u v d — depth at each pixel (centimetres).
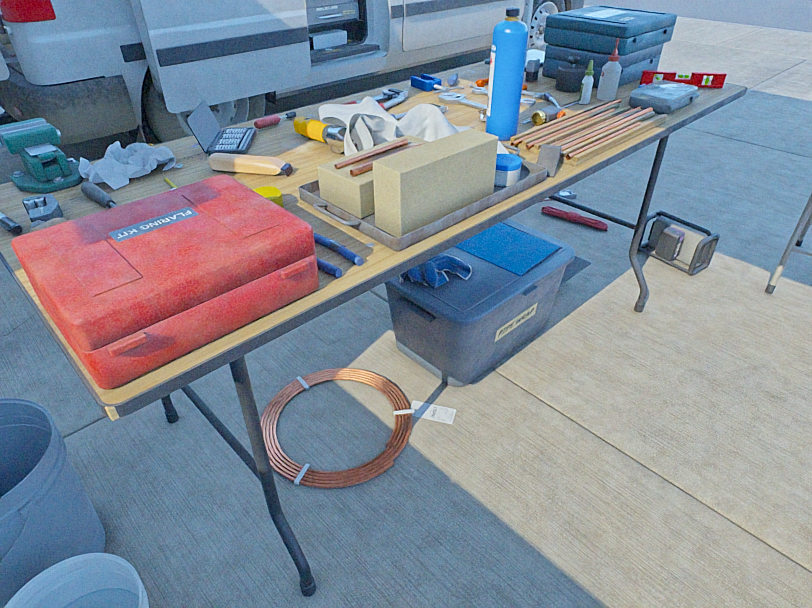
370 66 346.3
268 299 70.8
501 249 170.8
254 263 66.8
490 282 156.8
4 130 106.9
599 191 275.7
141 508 132.3
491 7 394.7
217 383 166.6
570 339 182.6
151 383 62.2
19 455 119.9
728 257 224.1
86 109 244.2
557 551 123.0
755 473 139.5
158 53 237.4
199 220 72.1
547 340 182.2
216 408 158.3
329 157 117.2
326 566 120.5
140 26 240.0
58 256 64.8
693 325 188.3
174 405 159.4
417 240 87.0
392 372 170.1
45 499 102.0
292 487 136.8
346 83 442.8
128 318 58.4
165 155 110.0
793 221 249.0
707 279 211.2
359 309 196.6
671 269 217.0
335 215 93.6
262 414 156.4
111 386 60.6
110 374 59.8
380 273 80.4
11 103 253.8
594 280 210.9
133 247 66.5
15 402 111.9
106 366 59.1
